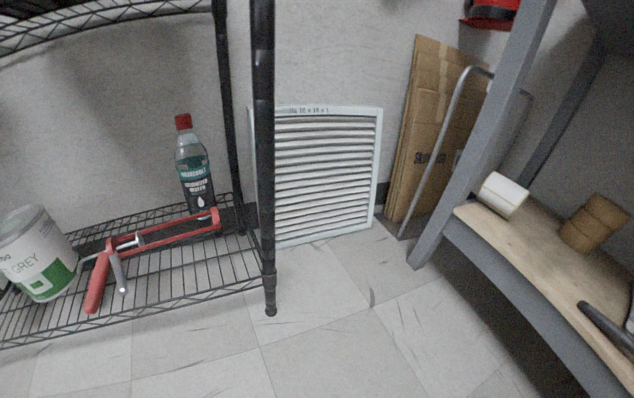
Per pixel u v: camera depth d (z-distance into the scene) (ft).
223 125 1.634
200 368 1.443
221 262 2.141
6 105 0.862
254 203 2.284
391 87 1.792
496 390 1.249
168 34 1.043
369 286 1.966
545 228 1.404
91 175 1.474
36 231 0.970
